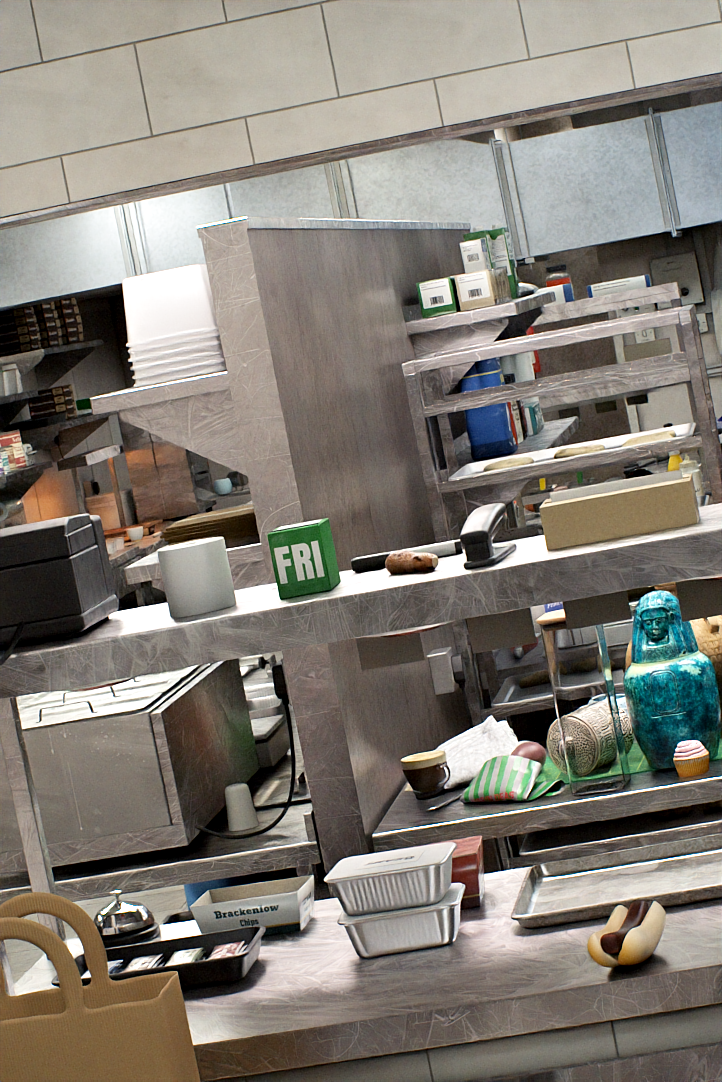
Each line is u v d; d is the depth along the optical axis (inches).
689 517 128.33
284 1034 118.47
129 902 143.42
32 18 116.98
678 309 252.31
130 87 116.69
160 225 491.88
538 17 113.91
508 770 195.20
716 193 477.13
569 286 408.95
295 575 130.37
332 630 127.34
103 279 494.43
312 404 202.20
